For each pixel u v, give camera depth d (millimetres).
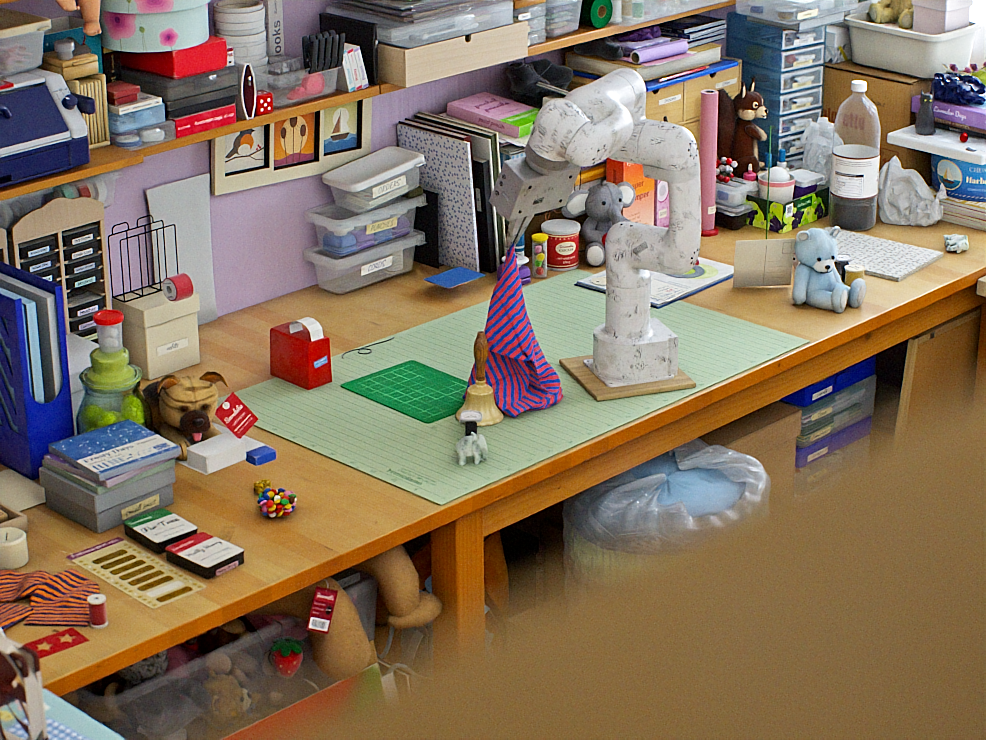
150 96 3699
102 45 3730
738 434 4221
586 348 4043
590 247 4460
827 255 4204
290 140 4227
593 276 4393
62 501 3386
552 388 3789
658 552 247
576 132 3474
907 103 4785
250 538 3322
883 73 4834
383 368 3957
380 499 3449
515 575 4436
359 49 4014
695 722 212
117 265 4014
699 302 4276
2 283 3544
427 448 3625
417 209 4464
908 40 4762
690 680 220
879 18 4894
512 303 3686
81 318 3831
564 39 4421
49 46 3651
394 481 3504
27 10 3716
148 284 3975
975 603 234
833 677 220
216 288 4208
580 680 220
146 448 3385
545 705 216
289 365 3885
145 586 3173
